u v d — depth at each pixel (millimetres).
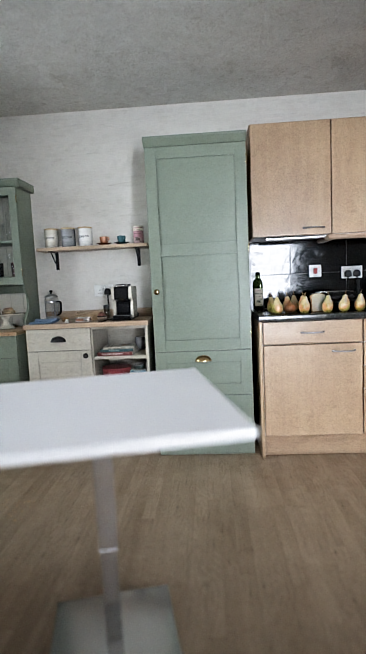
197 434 991
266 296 3190
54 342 2853
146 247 3179
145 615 1482
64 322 2948
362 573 1651
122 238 3108
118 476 2587
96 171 3178
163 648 1345
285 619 1447
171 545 1883
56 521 2121
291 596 1549
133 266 3236
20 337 2947
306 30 2243
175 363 2779
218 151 2614
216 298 2718
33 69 2509
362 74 2770
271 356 2654
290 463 2654
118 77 2655
